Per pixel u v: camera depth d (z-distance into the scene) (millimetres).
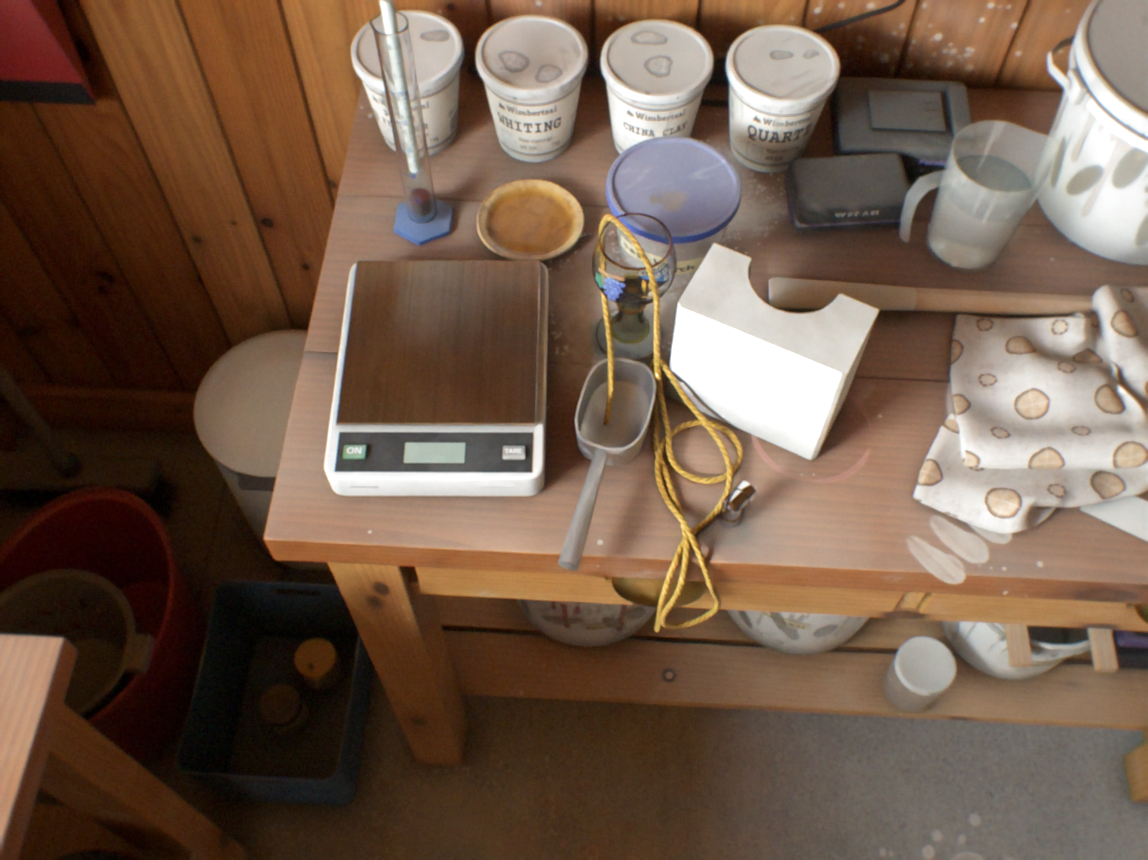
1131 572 986
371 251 1161
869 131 1188
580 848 1680
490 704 1789
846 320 946
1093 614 1128
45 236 1607
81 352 1857
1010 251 1166
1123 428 1014
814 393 958
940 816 1707
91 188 1516
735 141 1207
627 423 1057
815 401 966
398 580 1136
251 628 1803
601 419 1059
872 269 1153
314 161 1450
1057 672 1686
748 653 1698
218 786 1613
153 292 1706
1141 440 998
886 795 1722
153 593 1876
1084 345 1077
